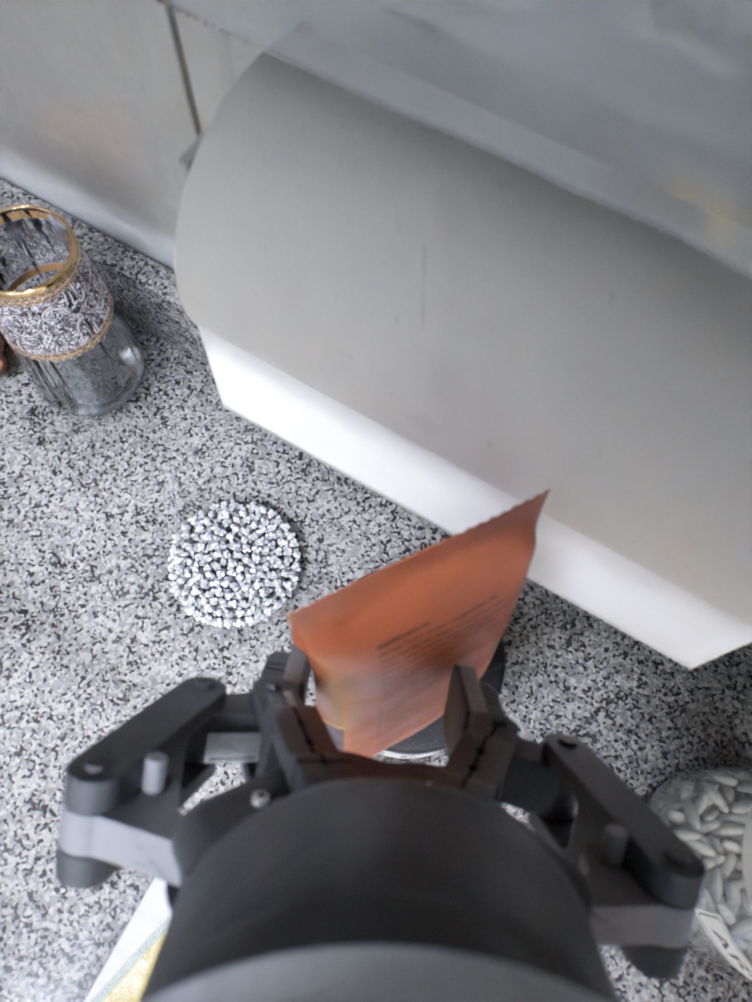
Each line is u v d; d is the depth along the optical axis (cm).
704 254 21.3
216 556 51.5
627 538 23.6
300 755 17.1
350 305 23.0
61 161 49.3
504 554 22.6
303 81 23.2
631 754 49.0
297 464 55.6
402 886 10.6
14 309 44.0
